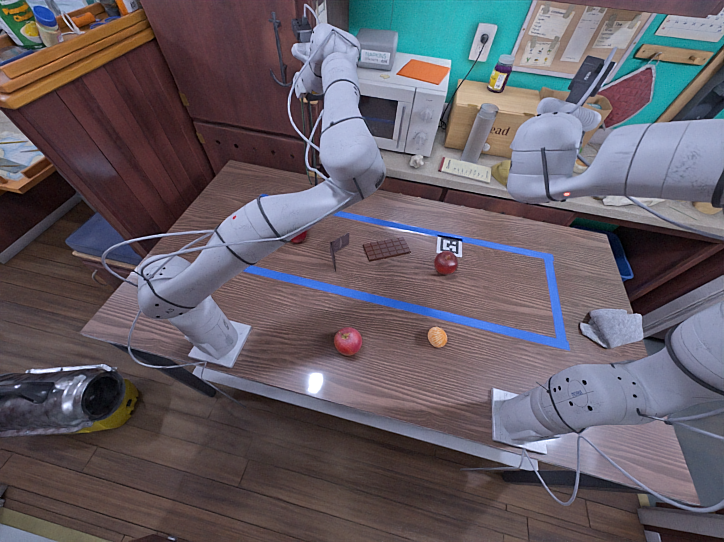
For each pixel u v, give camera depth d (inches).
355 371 30.35
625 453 27.33
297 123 44.92
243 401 58.52
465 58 49.29
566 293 37.40
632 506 52.07
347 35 22.98
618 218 45.03
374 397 28.97
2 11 28.68
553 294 37.20
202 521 47.94
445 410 28.62
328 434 55.93
